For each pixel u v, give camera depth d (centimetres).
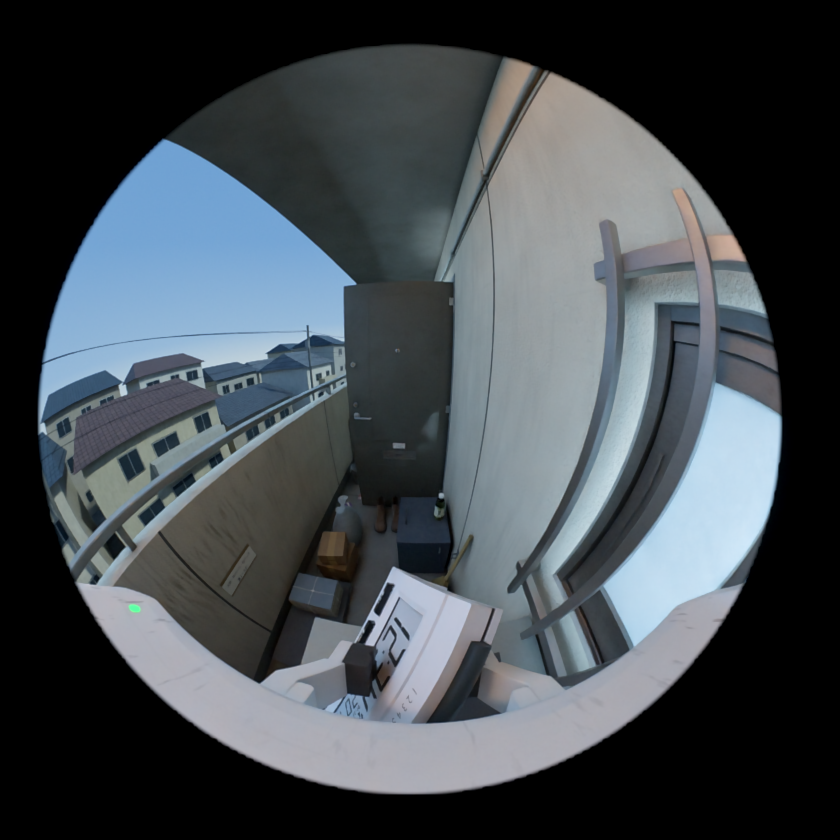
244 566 59.5
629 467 15.0
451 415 140.9
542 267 28.0
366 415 153.5
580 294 20.5
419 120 21.9
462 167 49.2
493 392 62.2
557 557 24.4
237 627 39.1
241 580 54.5
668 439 10.2
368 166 49.6
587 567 18.6
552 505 29.2
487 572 53.4
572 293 22.1
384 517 170.6
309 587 86.2
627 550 8.9
